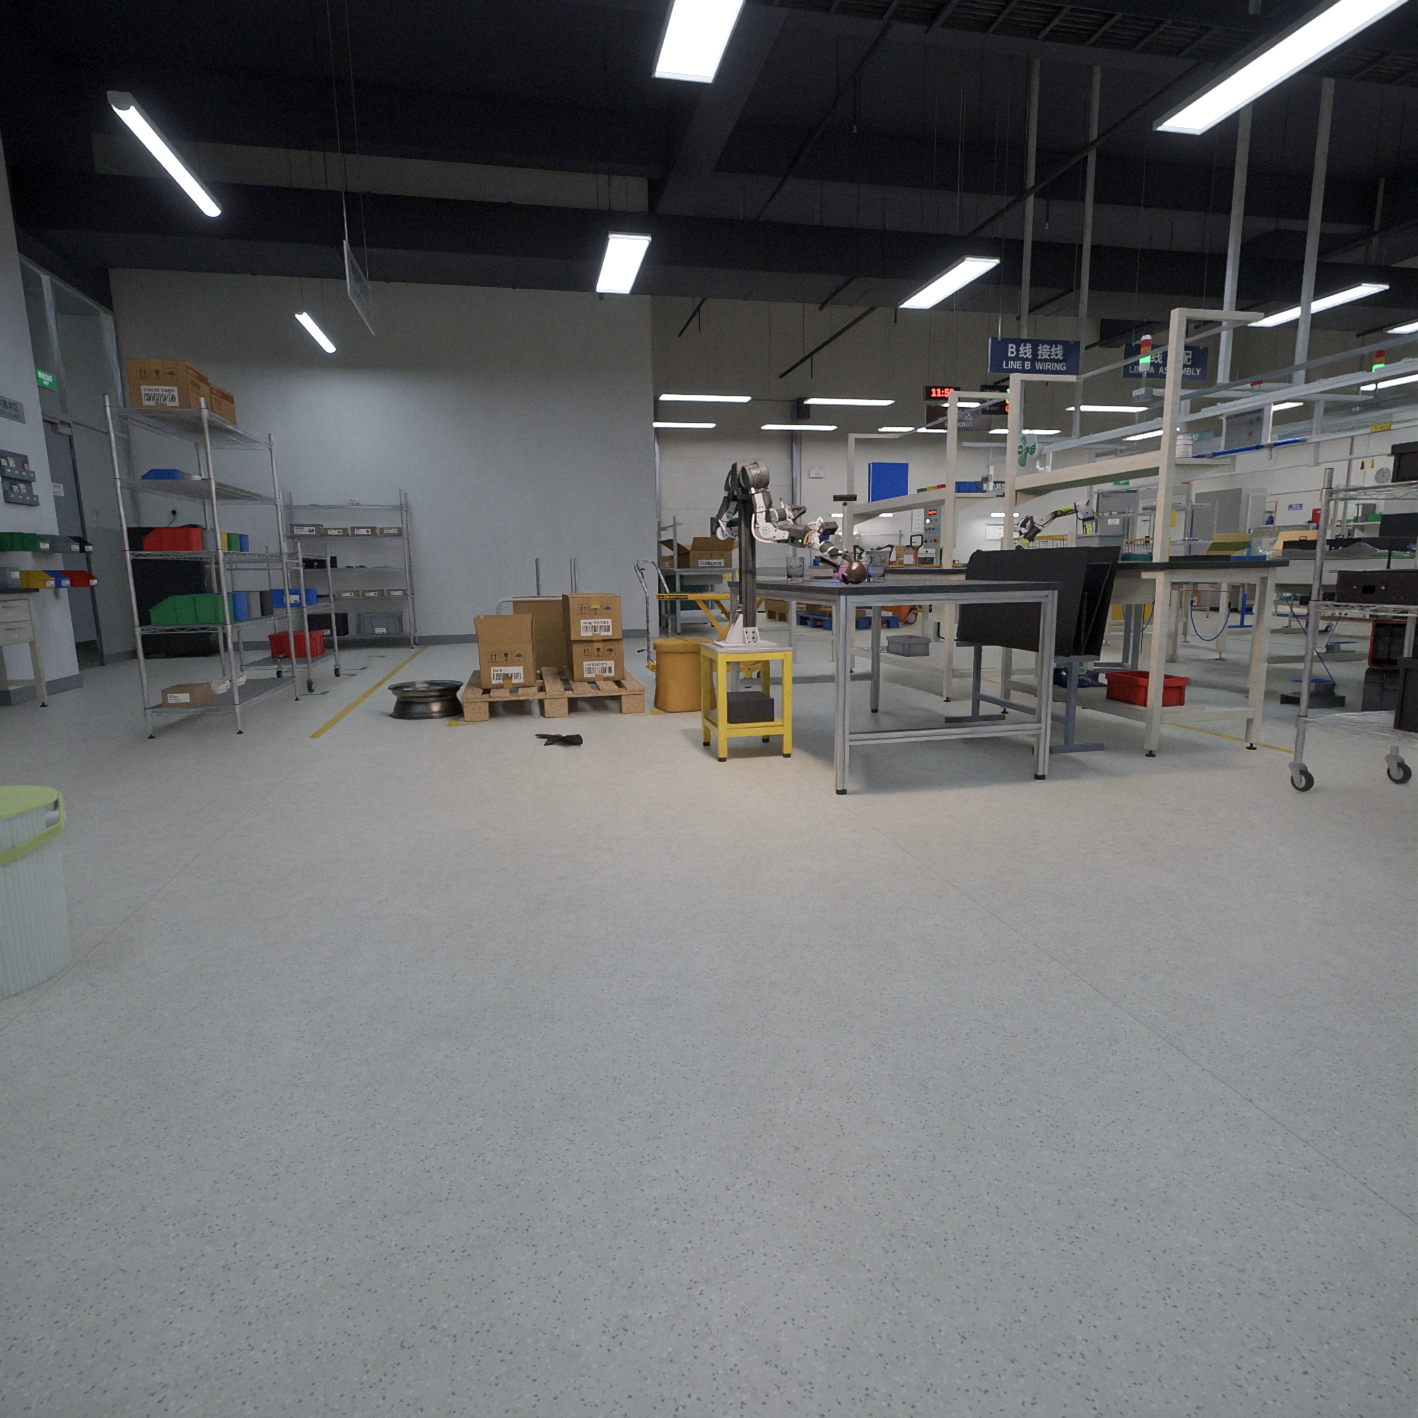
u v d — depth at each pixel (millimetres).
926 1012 1538
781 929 1899
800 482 14777
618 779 3275
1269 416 5161
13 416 5630
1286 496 15510
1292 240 11639
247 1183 1134
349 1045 1461
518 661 4762
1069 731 3587
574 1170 1148
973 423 10611
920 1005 1562
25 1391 849
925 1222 1048
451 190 8815
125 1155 1192
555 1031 1495
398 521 9237
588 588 9792
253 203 7101
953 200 9626
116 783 3341
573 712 4826
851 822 2680
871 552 6130
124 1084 1359
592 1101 1296
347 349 8854
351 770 3497
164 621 4322
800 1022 1511
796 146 8960
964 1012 1536
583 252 7710
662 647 4729
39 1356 887
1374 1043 1417
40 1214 1084
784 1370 858
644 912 2005
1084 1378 844
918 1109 1265
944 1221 1049
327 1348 890
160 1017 1564
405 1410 823
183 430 4637
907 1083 1328
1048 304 9129
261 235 7151
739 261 8014
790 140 8937
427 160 8723
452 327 9032
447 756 3732
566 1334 902
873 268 8295
